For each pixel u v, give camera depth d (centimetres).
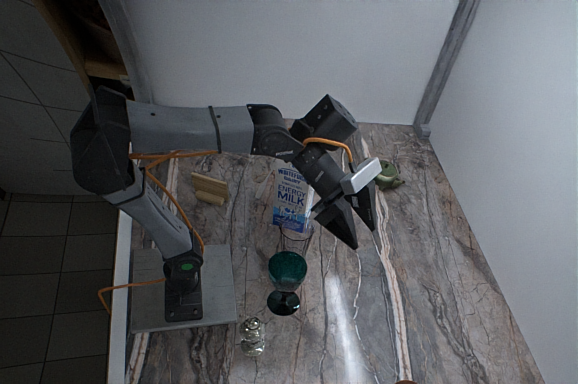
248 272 95.4
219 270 92.3
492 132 109.3
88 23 112.1
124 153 52.7
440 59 123.3
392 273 105.9
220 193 102.7
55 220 173.0
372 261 106.5
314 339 90.2
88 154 50.8
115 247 173.2
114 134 49.9
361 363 89.8
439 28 115.8
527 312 102.7
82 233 172.8
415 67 125.5
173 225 70.1
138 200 60.9
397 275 106.0
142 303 83.6
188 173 107.5
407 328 97.7
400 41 116.7
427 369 93.0
